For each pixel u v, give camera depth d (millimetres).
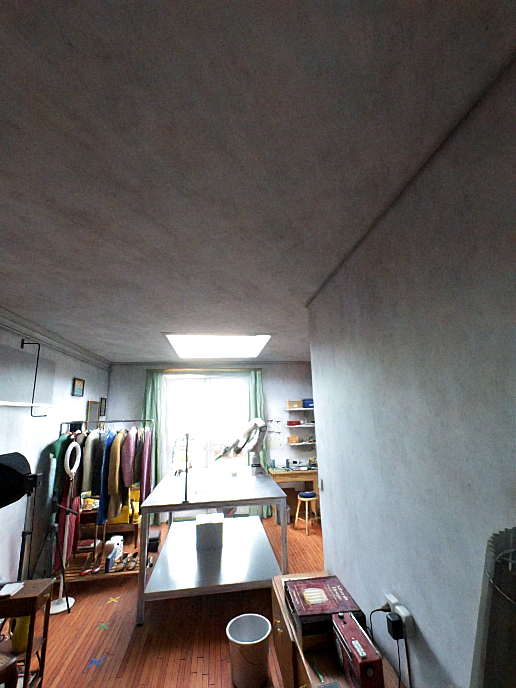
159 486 3439
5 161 1132
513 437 844
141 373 5409
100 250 1753
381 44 805
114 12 725
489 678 284
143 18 737
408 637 1257
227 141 1076
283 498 2906
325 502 2290
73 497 3213
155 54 811
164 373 5449
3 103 925
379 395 1535
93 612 2744
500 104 884
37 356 3064
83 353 4298
